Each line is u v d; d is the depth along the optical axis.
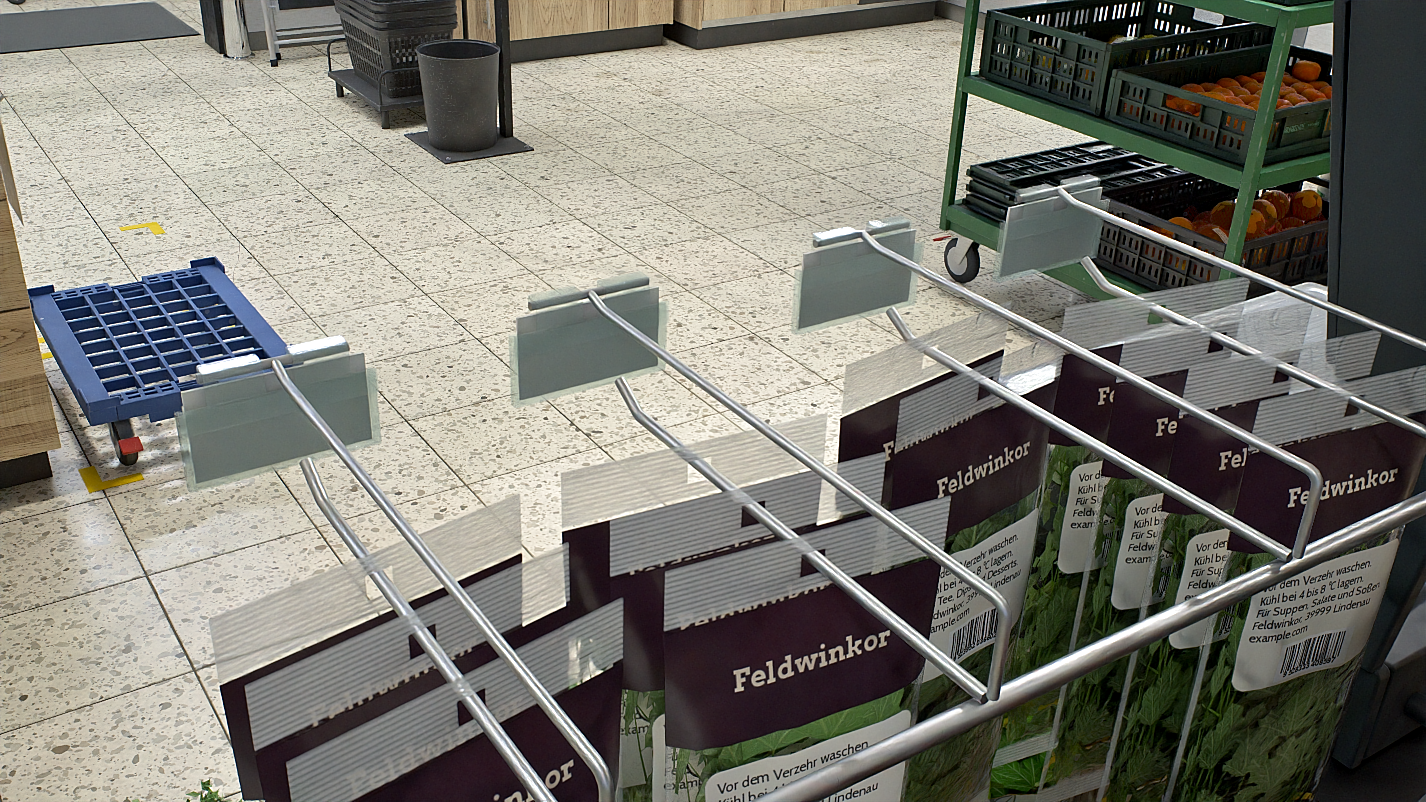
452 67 4.356
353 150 4.509
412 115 4.876
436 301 3.469
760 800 0.378
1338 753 0.815
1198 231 3.155
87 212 3.923
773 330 3.388
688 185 4.323
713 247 3.864
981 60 3.423
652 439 2.886
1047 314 3.535
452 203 4.101
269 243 3.769
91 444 2.786
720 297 3.556
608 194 4.222
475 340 3.278
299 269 3.617
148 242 3.743
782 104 5.177
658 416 2.976
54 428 2.563
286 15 5.593
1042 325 3.473
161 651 2.219
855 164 4.570
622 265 3.723
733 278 3.671
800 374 3.180
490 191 4.207
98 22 5.867
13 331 2.451
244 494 2.641
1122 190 3.272
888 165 4.573
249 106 4.896
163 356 2.807
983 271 3.778
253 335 2.904
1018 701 0.424
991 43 3.382
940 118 5.085
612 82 5.364
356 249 3.754
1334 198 0.744
